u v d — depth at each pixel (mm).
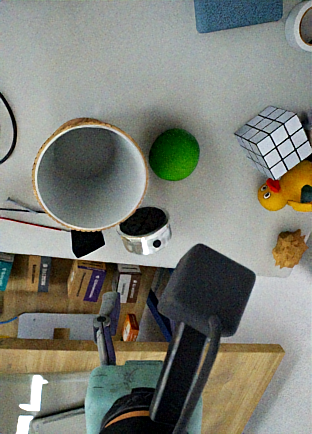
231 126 435
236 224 503
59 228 443
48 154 355
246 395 594
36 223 433
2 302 935
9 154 386
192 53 386
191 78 398
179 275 112
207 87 407
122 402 151
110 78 378
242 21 361
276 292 668
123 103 393
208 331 113
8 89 360
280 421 611
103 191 384
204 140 435
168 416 126
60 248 456
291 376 602
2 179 400
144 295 1036
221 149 446
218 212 487
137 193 333
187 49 383
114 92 386
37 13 337
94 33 356
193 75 397
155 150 386
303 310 597
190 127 424
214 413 596
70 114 386
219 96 415
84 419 511
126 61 375
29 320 967
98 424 156
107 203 363
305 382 570
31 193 415
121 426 135
